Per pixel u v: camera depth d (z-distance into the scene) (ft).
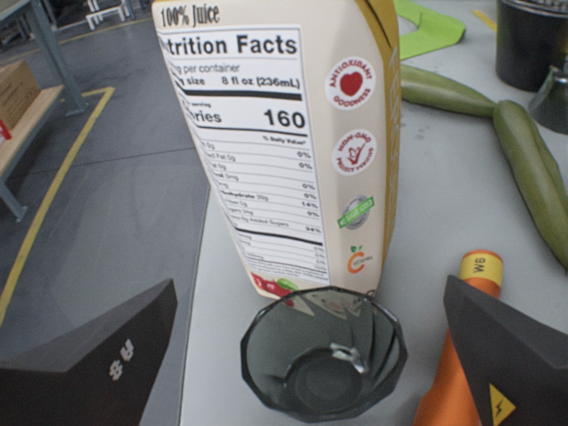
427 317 0.765
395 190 0.653
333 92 0.400
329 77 0.386
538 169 0.845
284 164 0.498
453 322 0.371
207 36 0.396
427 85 1.156
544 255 0.813
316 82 0.393
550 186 0.811
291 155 0.482
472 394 0.324
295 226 0.588
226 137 0.491
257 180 0.536
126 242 4.592
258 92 0.427
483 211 0.924
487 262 0.733
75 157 6.001
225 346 0.781
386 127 0.465
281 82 0.406
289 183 0.521
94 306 4.021
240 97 0.439
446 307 0.395
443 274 0.826
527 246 0.837
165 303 0.384
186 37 0.403
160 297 0.372
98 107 7.040
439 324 0.750
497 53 1.262
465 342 0.343
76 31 11.409
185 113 0.523
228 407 0.692
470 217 0.918
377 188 0.527
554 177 0.822
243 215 0.604
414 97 1.195
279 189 0.537
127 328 0.313
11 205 4.998
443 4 1.921
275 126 0.456
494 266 0.728
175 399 3.247
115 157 5.803
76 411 0.239
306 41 0.366
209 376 0.740
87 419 0.250
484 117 1.174
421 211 0.951
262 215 0.592
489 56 1.455
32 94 6.344
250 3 0.363
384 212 0.575
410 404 0.651
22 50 11.504
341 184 0.499
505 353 0.277
